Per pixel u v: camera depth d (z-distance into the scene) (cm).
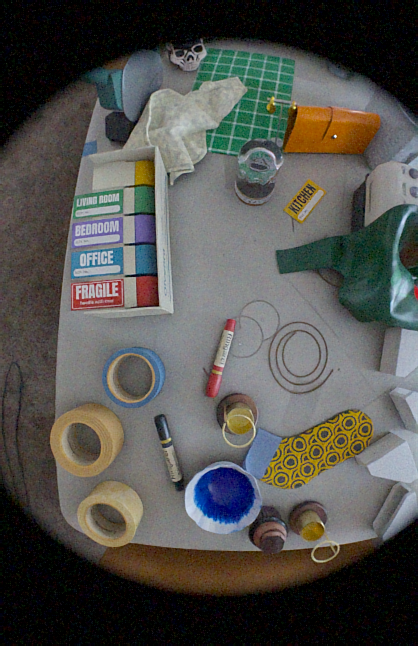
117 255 38.0
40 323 118.2
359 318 41.1
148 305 37.6
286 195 45.5
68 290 44.1
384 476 36.9
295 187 45.6
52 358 117.1
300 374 42.9
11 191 124.0
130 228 38.5
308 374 42.9
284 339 43.4
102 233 38.3
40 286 119.5
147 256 38.2
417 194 33.6
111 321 43.6
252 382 42.8
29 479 111.6
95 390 42.7
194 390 42.7
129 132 43.8
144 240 38.3
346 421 41.4
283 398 42.6
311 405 42.5
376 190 36.4
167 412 42.4
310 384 42.7
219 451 41.9
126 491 39.7
